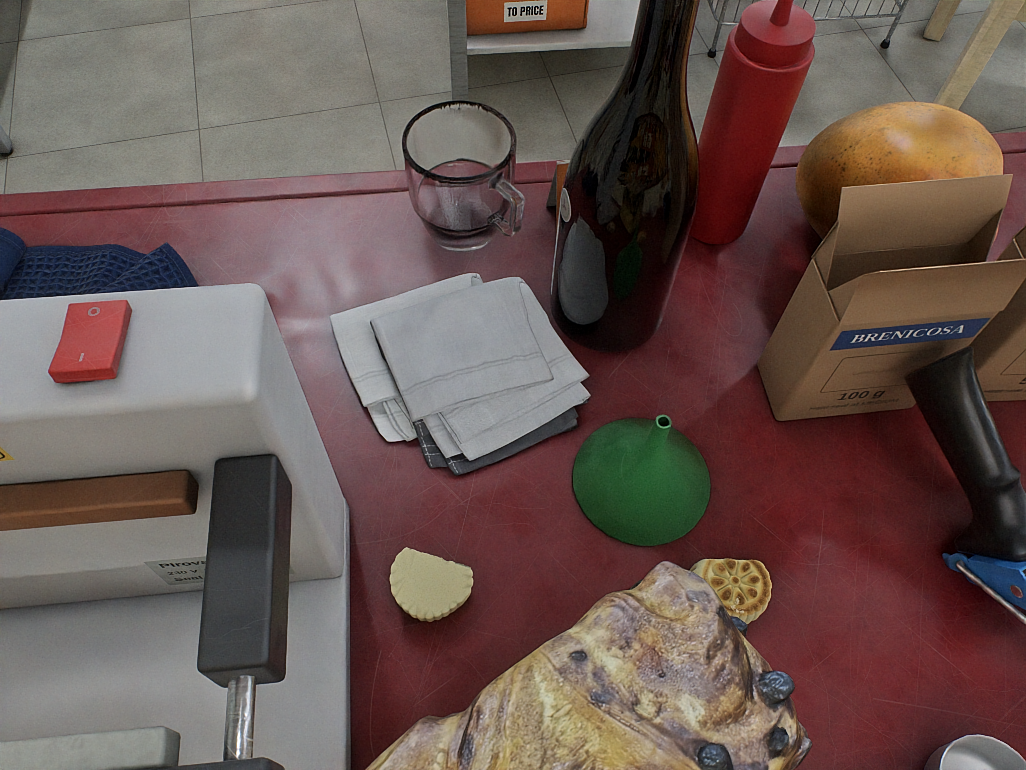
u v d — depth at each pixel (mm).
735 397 569
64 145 1974
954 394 471
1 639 457
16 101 2051
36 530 374
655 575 375
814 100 2099
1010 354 515
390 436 545
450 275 621
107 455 320
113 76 2105
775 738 337
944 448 491
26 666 450
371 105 2064
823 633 486
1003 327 504
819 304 478
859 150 562
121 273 607
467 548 510
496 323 569
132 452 320
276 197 660
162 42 2178
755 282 622
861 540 516
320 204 656
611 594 375
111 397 292
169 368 298
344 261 626
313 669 452
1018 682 473
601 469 513
